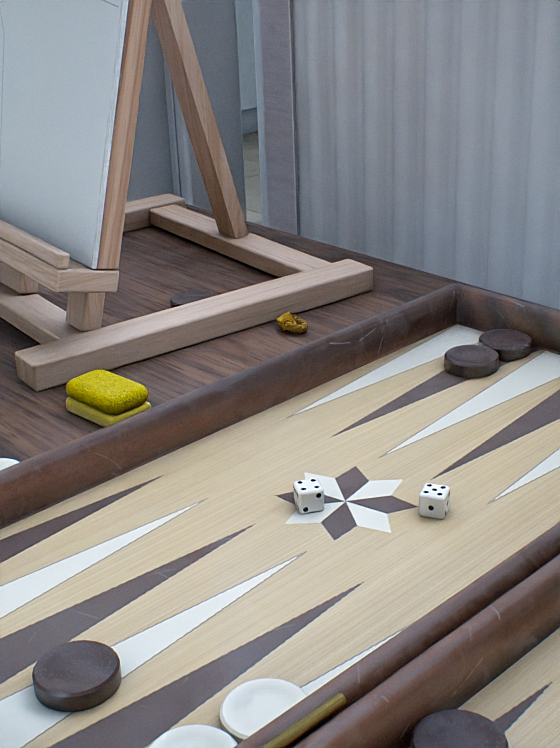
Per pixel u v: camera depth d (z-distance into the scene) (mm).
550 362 650
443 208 889
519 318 674
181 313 713
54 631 434
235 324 725
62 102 656
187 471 547
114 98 611
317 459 553
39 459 514
